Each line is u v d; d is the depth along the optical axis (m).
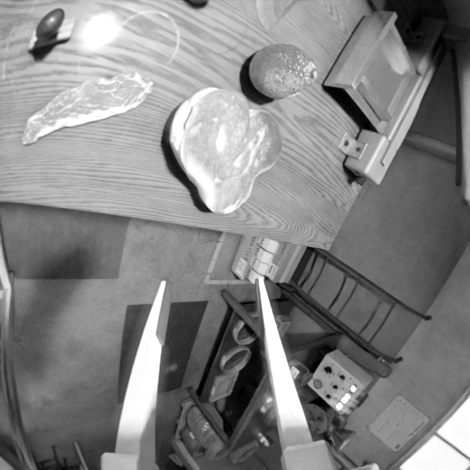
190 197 0.319
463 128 0.388
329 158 0.476
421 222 1.708
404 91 0.449
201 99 0.212
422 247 1.703
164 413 1.956
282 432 0.078
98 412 1.365
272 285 2.173
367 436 1.859
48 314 0.881
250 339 1.953
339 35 0.321
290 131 0.376
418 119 1.317
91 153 0.198
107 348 1.247
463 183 0.393
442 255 1.627
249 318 1.597
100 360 1.237
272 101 0.323
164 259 1.293
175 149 0.229
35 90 0.112
